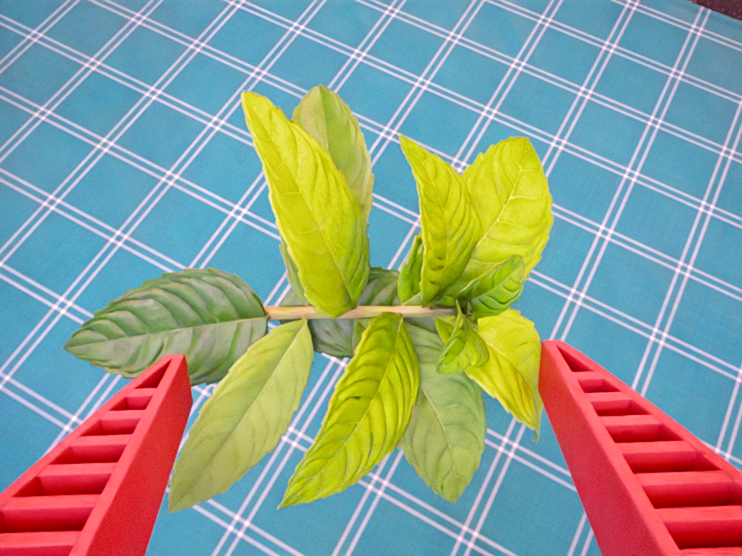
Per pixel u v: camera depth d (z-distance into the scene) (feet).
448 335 0.518
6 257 1.375
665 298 1.393
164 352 0.581
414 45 1.686
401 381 0.514
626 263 1.427
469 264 0.539
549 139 1.569
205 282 0.572
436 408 0.566
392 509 1.183
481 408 0.574
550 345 0.516
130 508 0.393
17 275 1.358
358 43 1.681
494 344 0.528
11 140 1.506
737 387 1.312
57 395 1.251
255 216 1.442
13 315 1.319
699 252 1.446
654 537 0.328
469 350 0.489
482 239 0.542
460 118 1.586
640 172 1.536
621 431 0.419
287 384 0.561
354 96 1.603
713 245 1.456
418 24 1.719
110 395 1.255
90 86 1.585
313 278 0.468
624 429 0.419
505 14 1.748
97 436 0.425
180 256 1.392
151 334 0.582
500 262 0.545
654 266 1.426
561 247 1.438
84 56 1.626
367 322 0.554
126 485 0.388
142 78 1.602
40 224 1.413
